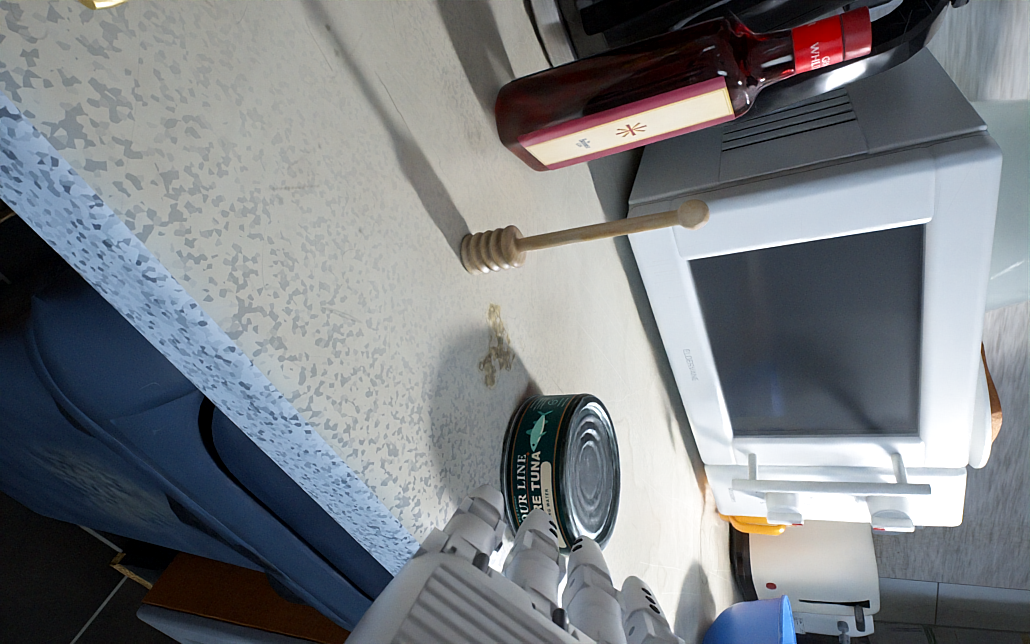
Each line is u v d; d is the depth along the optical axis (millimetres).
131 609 922
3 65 114
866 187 375
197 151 148
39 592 818
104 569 894
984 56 549
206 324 151
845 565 743
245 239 158
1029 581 1066
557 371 340
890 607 1265
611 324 443
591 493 289
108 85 130
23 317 471
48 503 732
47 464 578
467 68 282
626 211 520
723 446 596
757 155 448
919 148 370
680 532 568
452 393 240
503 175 305
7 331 460
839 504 605
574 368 365
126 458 359
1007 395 802
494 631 76
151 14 141
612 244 469
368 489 195
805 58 248
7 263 827
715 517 747
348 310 191
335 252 188
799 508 599
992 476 914
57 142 122
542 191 350
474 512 150
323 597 448
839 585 746
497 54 315
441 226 246
